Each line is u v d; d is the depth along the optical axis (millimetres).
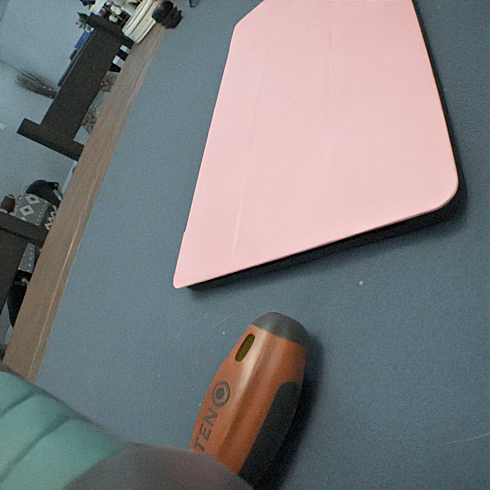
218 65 298
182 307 185
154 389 174
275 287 144
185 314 181
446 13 134
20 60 7467
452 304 92
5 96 7378
